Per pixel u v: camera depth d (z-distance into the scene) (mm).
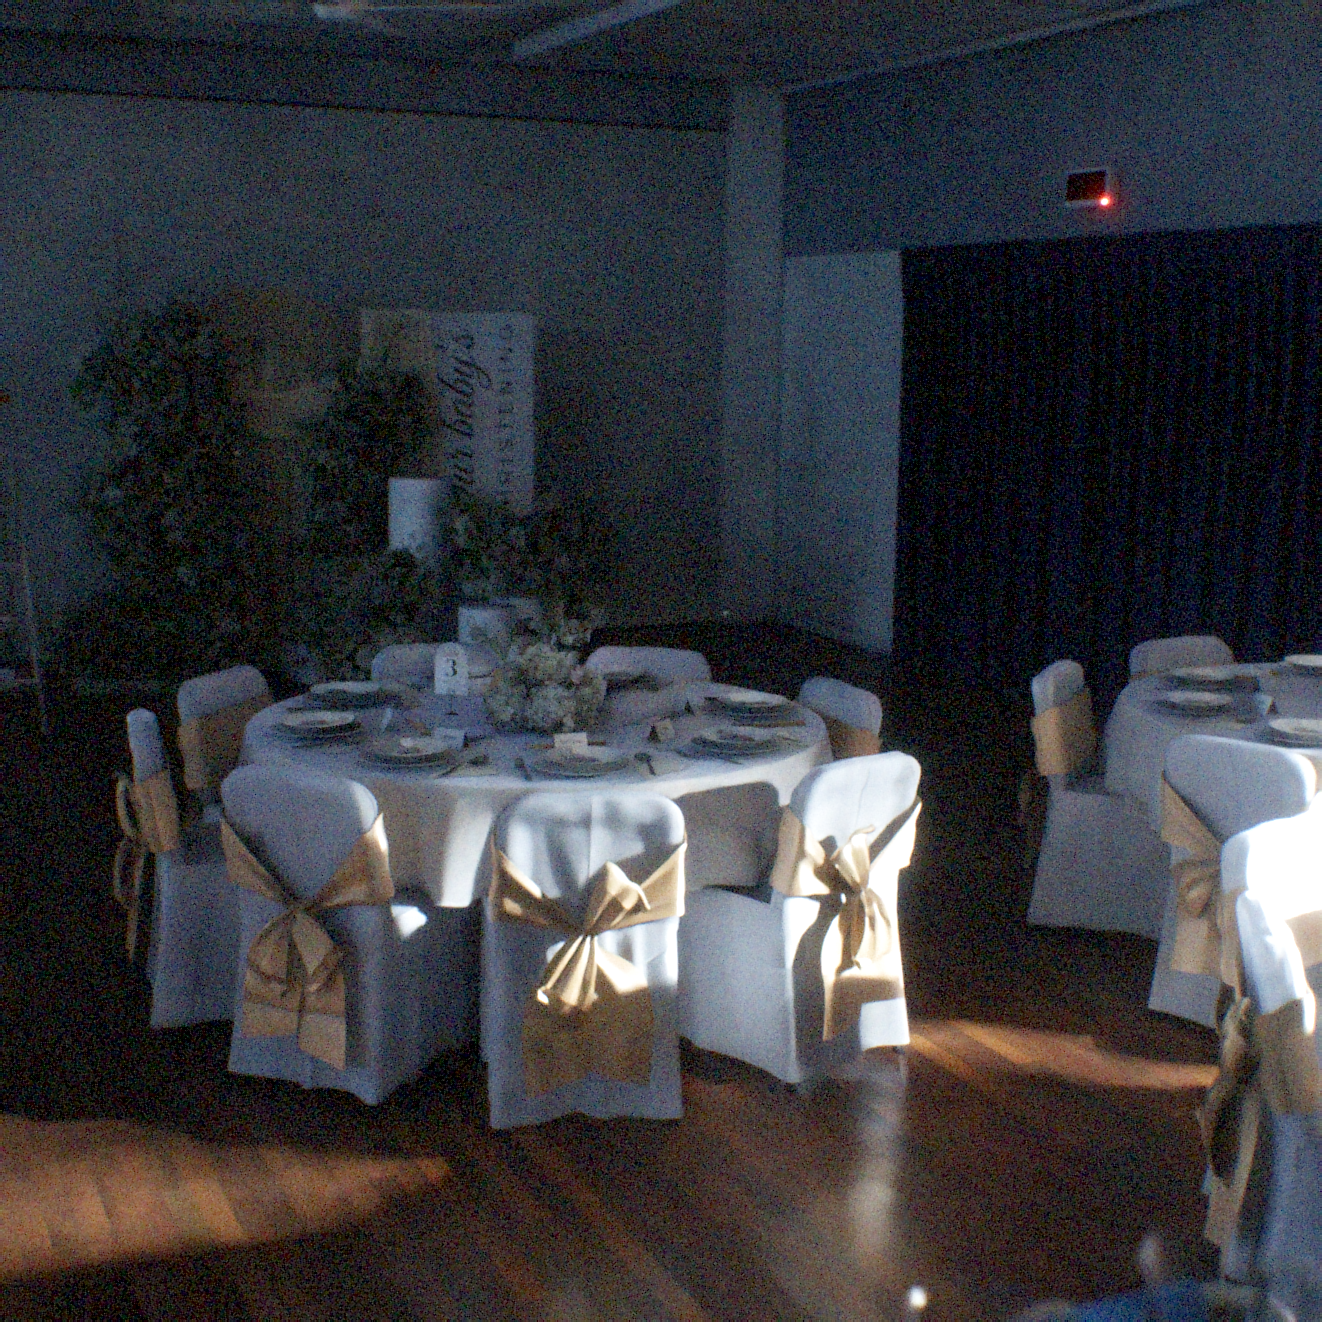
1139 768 5588
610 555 11711
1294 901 4062
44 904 6115
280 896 4539
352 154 10681
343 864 4436
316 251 10684
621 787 4635
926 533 10373
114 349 9382
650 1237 3924
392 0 8866
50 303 10151
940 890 6394
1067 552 9235
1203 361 8367
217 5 6780
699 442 11837
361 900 4435
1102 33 8967
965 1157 4324
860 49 10214
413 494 9745
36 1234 3903
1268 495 8024
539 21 9419
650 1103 4461
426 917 4642
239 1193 4099
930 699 9727
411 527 9775
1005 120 9704
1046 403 9340
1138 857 5811
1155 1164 4300
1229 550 8241
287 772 4462
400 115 10757
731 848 4759
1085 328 8995
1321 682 6136
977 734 8892
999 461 9755
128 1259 3804
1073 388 9131
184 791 7615
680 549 11899
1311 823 4153
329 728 5098
